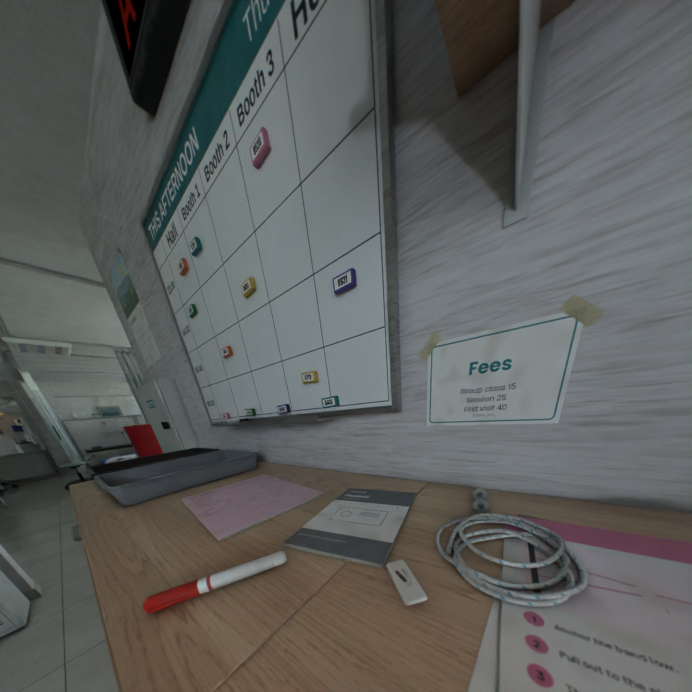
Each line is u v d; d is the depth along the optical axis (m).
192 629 0.193
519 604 0.183
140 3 0.429
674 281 0.237
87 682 0.987
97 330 3.141
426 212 0.332
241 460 0.706
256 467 0.774
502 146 0.270
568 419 0.324
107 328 3.112
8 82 0.891
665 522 0.268
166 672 0.161
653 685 0.127
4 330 2.835
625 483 0.314
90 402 6.427
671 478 0.288
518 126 0.219
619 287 0.258
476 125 0.276
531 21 0.189
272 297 0.542
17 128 1.025
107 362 4.648
